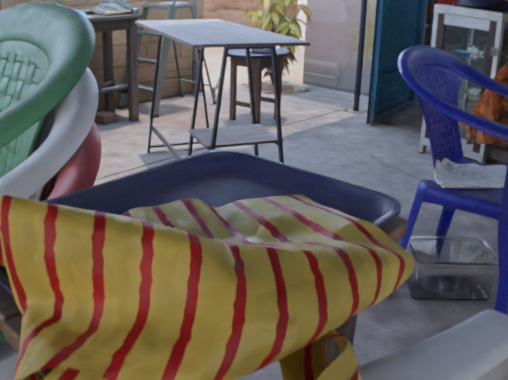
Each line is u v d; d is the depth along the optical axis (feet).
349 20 15.745
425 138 10.888
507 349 1.770
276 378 4.754
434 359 1.621
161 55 12.637
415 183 9.401
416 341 5.270
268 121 12.907
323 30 16.436
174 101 14.592
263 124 12.642
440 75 5.855
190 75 15.348
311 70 17.139
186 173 2.376
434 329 5.456
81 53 2.196
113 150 10.581
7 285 1.396
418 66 5.454
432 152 5.534
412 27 13.896
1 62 2.817
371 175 9.699
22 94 2.611
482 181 5.425
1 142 1.857
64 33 2.390
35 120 1.949
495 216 4.972
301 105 14.575
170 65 14.687
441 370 1.578
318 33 16.585
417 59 5.490
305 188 2.268
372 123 12.812
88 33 2.325
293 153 10.712
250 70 7.959
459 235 7.526
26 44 2.679
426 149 11.307
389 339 5.305
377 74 12.389
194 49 14.813
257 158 2.441
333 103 14.956
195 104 7.834
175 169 2.340
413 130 12.682
